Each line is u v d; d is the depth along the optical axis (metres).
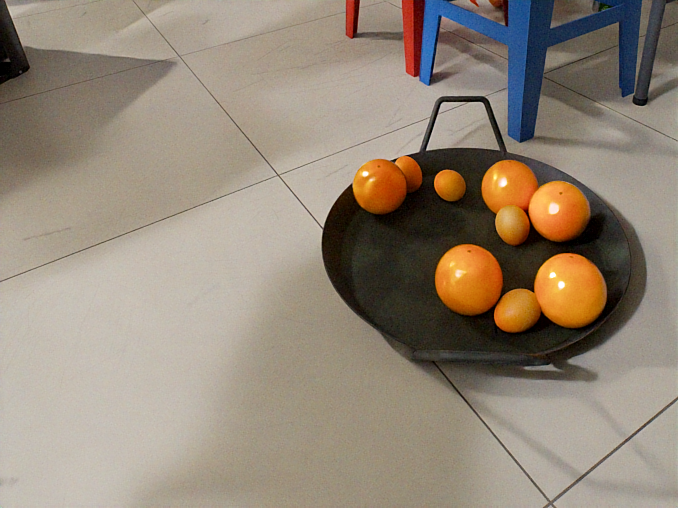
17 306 0.755
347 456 0.564
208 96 1.233
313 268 0.783
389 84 1.233
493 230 0.824
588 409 0.591
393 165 0.843
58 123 1.169
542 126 1.056
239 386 0.637
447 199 0.871
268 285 0.761
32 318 0.736
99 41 1.540
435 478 0.542
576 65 1.259
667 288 0.719
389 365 0.648
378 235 0.829
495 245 0.798
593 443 0.562
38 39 1.579
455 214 0.858
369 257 0.792
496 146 1.009
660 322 0.677
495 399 0.606
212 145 1.065
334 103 1.175
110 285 0.778
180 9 1.724
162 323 0.717
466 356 0.535
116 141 1.096
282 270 0.783
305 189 0.935
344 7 1.658
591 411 0.589
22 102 1.259
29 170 1.028
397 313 0.707
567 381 0.619
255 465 0.562
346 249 0.808
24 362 0.680
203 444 0.583
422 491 0.533
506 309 0.659
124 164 1.027
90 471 0.566
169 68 1.367
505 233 0.774
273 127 1.107
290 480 0.548
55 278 0.795
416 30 1.214
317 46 1.429
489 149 0.942
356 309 0.692
